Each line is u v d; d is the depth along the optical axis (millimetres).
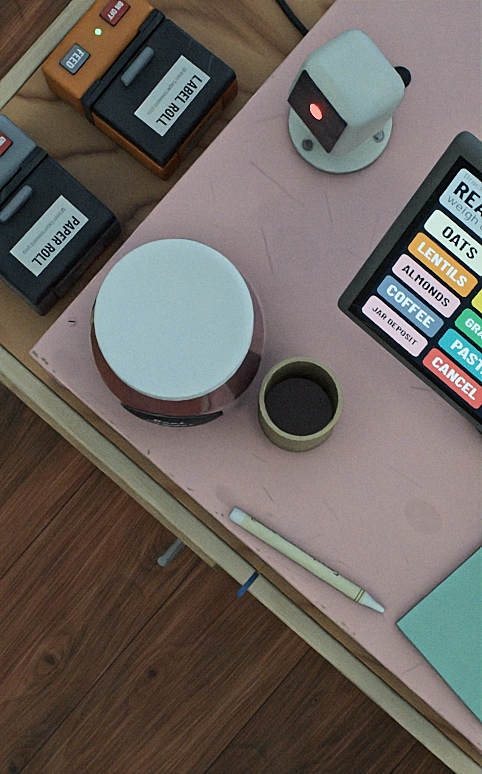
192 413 1326
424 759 2500
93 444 1553
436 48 1434
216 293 1271
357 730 2505
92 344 1324
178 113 1513
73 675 2514
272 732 2505
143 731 2506
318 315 1412
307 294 1414
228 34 1590
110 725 2507
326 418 1404
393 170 1424
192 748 2503
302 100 1338
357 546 1394
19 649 2518
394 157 1425
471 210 1197
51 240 1502
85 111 1544
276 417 1404
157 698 2510
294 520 1396
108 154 1579
